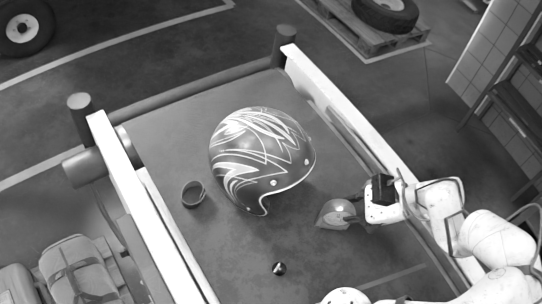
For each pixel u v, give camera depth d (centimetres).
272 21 296.1
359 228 106.7
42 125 243.8
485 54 223.9
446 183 74.2
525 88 204.7
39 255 202.6
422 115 253.3
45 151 234.0
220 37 284.5
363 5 268.0
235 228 106.3
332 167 115.9
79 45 281.1
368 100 257.4
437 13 321.5
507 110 200.9
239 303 96.9
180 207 109.1
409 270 100.9
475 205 220.2
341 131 121.2
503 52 208.5
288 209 109.2
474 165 234.8
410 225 109.7
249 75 137.0
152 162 115.9
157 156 116.9
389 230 106.5
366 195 93.0
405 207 86.1
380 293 98.0
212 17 296.9
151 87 258.7
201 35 285.4
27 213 214.1
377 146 113.6
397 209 86.2
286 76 134.6
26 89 259.8
